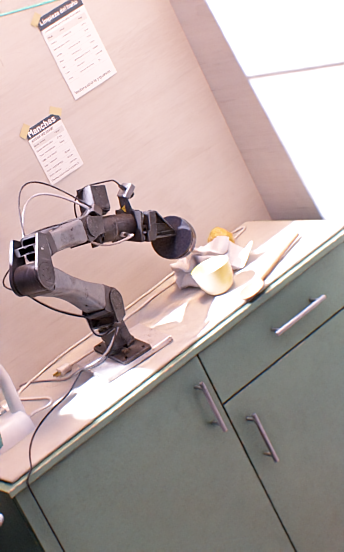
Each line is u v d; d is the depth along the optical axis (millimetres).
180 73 3632
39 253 3029
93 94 3508
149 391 3112
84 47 3493
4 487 2960
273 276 3282
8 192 3396
